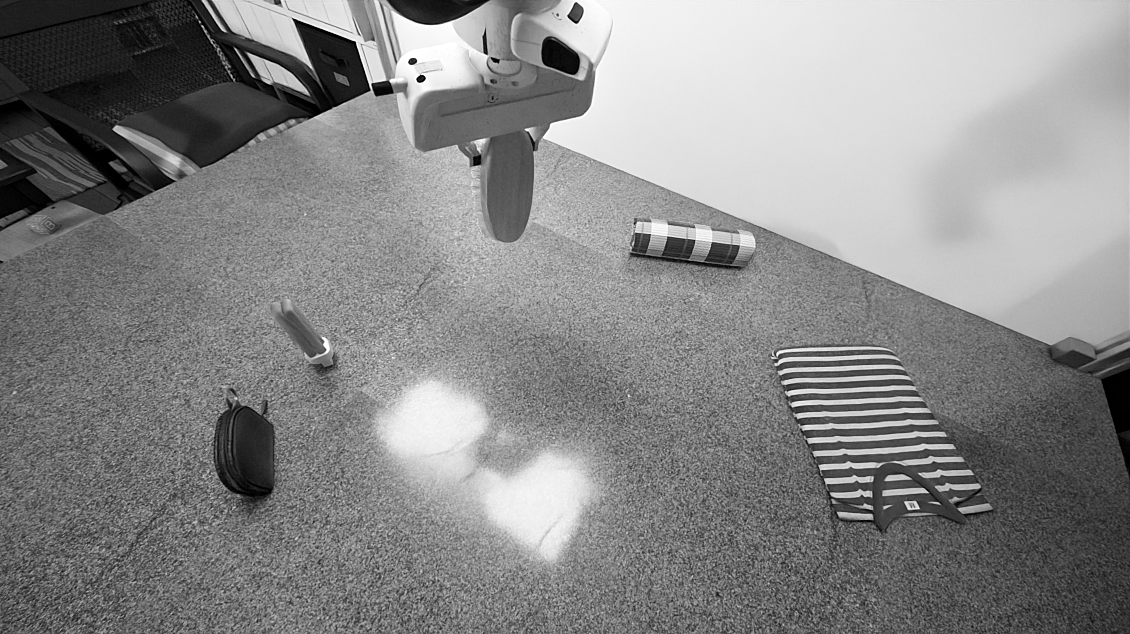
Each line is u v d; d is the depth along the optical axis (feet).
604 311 2.406
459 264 2.533
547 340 2.251
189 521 1.603
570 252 2.678
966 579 1.710
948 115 2.046
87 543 1.533
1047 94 1.827
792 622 1.570
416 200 2.860
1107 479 2.034
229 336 2.102
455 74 1.101
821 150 2.448
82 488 1.639
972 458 2.041
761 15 2.154
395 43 3.573
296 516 1.643
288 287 2.319
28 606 1.413
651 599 1.576
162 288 2.244
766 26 2.175
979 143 2.059
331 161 3.044
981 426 2.155
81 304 2.142
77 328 2.057
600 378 2.136
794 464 1.946
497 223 1.506
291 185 2.844
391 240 2.608
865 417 2.092
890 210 2.479
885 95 2.119
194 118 4.900
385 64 3.668
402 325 2.230
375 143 3.228
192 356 2.019
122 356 1.988
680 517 1.762
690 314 2.447
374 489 1.727
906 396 2.164
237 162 2.945
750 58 2.312
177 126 4.774
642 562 1.648
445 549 1.618
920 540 1.788
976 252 2.398
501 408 1.991
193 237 2.483
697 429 2.011
